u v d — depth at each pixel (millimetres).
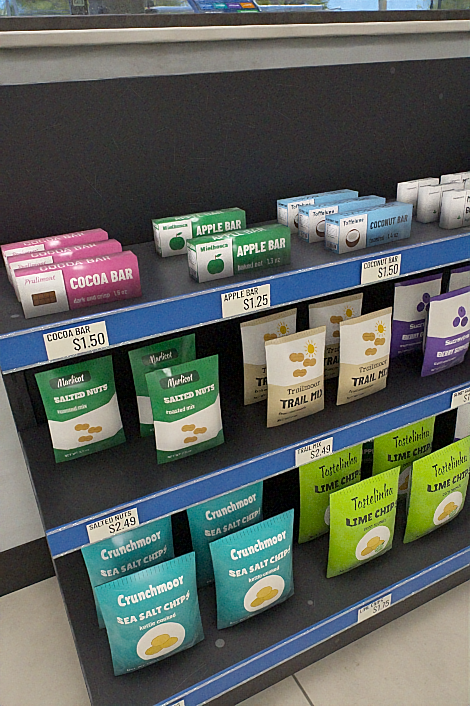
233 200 866
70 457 769
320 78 852
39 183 733
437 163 1018
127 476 734
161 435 729
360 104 901
